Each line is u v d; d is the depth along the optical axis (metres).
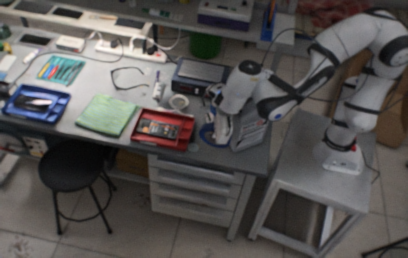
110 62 1.713
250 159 1.409
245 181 1.502
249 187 1.531
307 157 1.600
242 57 3.055
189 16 1.403
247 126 1.318
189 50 3.066
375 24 1.021
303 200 2.197
